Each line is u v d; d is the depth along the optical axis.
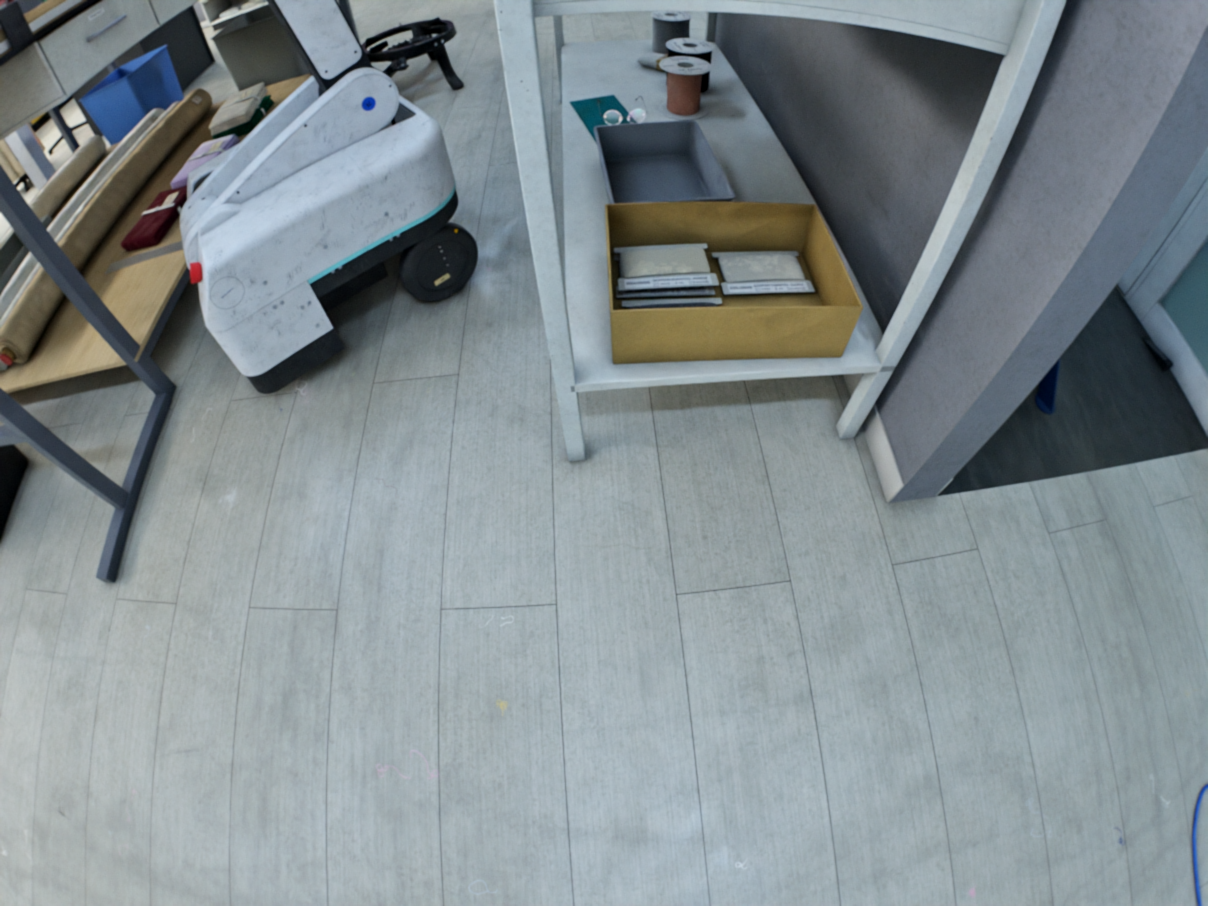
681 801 0.677
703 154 1.024
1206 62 0.224
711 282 0.849
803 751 0.705
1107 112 0.339
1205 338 0.948
